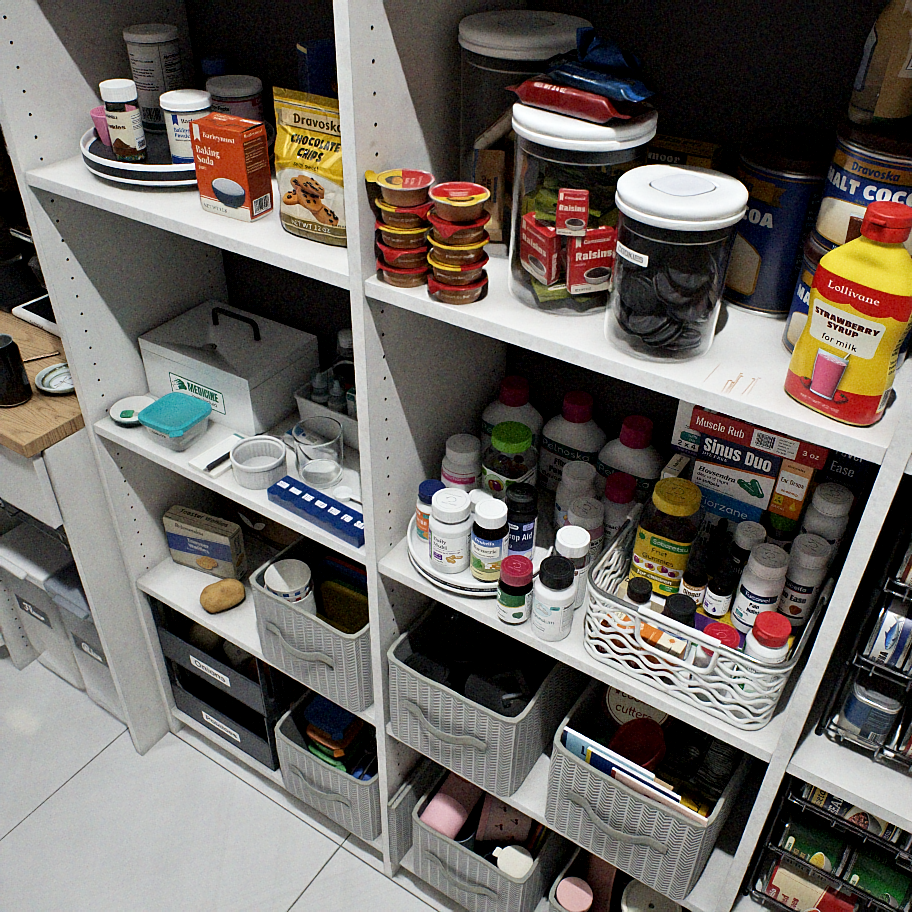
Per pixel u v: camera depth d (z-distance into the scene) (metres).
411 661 1.481
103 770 2.037
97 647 2.176
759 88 1.041
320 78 1.192
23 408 1.593
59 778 2.019
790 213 0.926
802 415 0.840
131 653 1.915
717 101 1.074
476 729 1.378
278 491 1.448
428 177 0.995
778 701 1.131
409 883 1.839
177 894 1.813
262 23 1.389
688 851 1.233
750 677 1.083
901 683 0.987
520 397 1.378
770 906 1.311
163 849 1.889
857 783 1.039
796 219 0.928
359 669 1.504
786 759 1.055
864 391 0.802
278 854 1.885
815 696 1.051
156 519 1.811
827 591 1.102
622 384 1.354
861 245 0.756
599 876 1.573
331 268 1.077
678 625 1.054
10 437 1.524
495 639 1.499
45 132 1.329
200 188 1.195
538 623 1.193
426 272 1.039
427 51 1.005
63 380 1.653
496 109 1.170
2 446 1.585
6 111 1.269
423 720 1.425
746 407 0.857
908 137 0.770
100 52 1.360
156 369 1.617
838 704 1.128
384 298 1.048
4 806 1.962
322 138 1.080
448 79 1.057
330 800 1.774
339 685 1.543
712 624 1.093
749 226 0.957
